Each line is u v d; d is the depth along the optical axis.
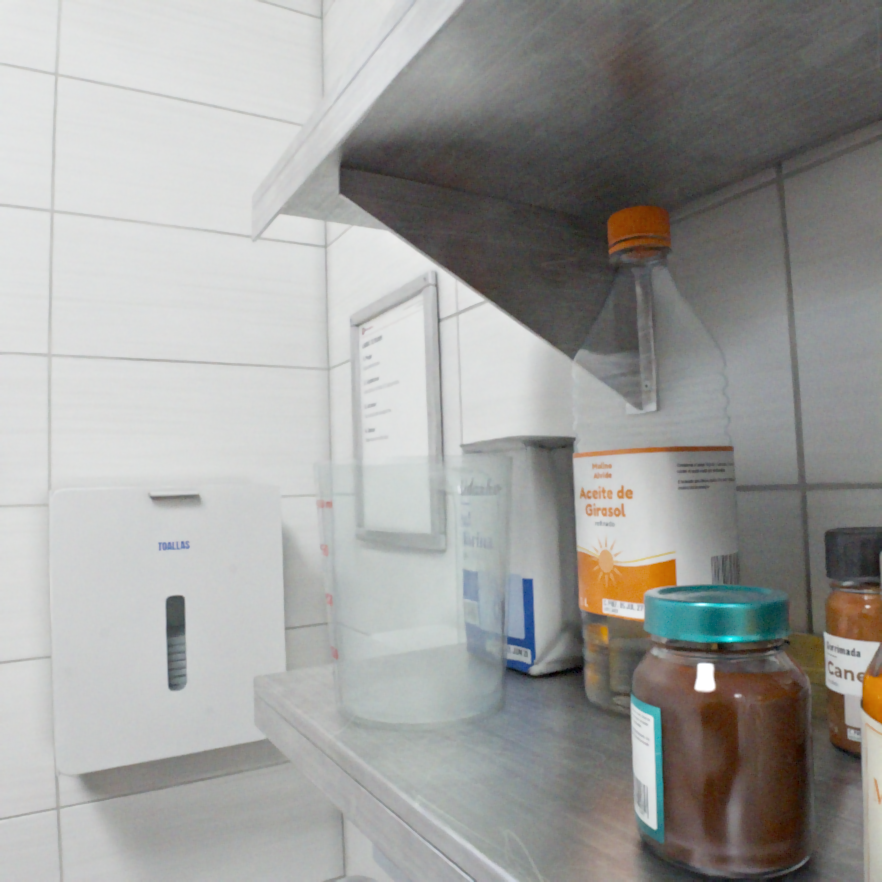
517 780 0.304
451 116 0.377
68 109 0.958
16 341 0.910
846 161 0.407
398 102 0.361
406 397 0.887
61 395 0.934
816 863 0.224
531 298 0.500
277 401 1.084
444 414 0.816
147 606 0.855
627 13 0.294
